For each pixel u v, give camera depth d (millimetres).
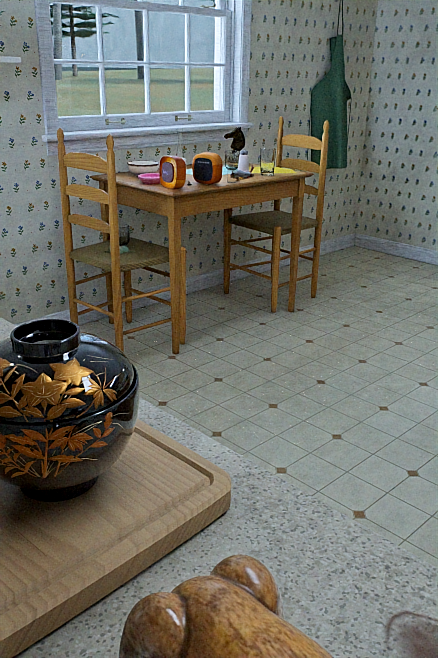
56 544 408
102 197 2579
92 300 3262
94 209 3115
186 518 436
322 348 3018
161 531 422
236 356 2916
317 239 3543
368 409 2484
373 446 2240
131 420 434
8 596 367
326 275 4085
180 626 287
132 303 3436
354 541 448
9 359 411
